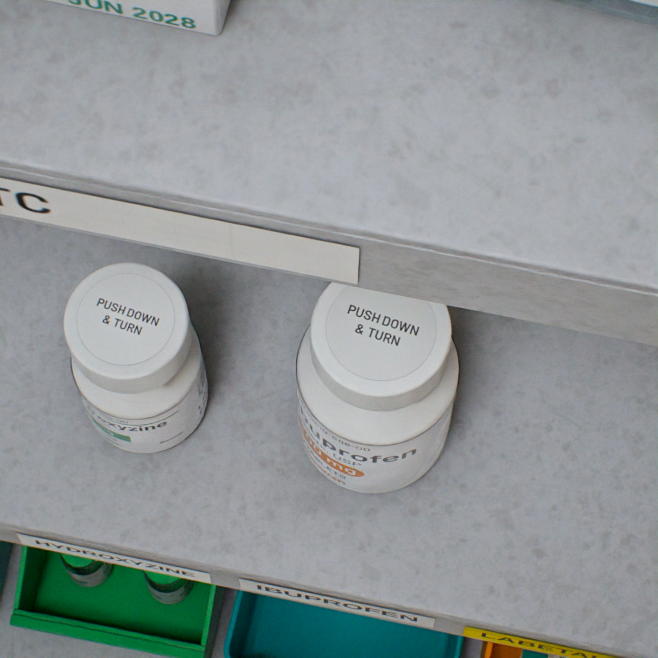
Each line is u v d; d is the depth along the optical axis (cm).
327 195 38.5
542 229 38.3
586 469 71.9
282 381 73.0
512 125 39.0
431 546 70.9
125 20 39.8
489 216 38.4
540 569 70.6
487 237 38.2
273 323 73.8
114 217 40.2
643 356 73.4
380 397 61.9
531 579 70.5
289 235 39.1
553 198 38.5
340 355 62.2
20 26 39.7
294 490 71.5
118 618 105.8
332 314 62.7
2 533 72.8
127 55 39.5
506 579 70.5
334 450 67.2
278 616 105.9
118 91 39.2
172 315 64.7
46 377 72.9
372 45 39.6
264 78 39.4
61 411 72.5
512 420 72.5
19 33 39.7
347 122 39.0
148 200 39.1
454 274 39.4
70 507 71.2
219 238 40.1
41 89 39.2
